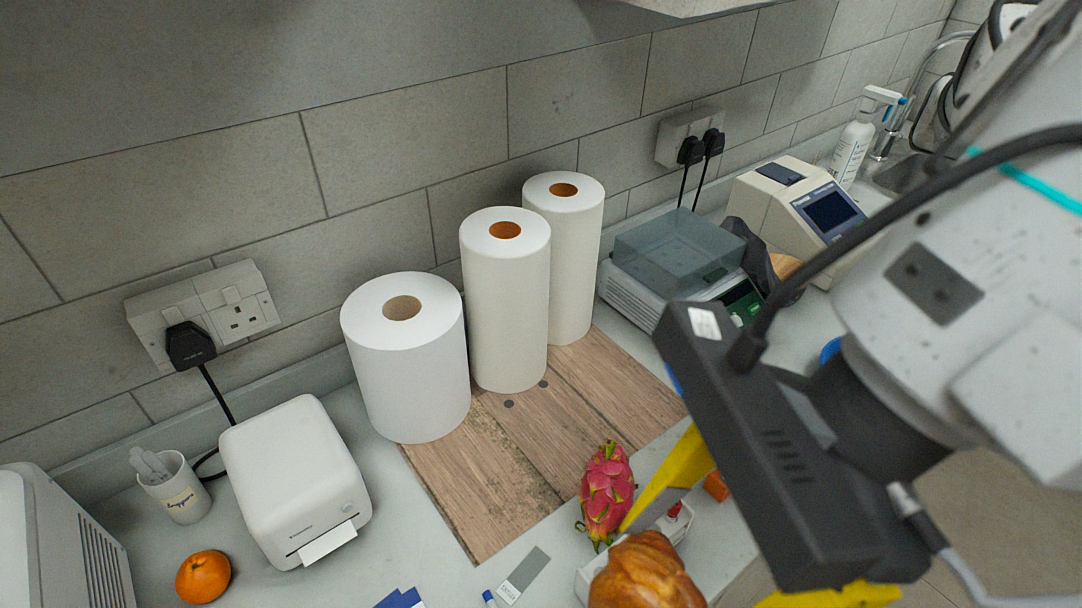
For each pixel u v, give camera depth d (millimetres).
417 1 662
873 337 198
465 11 706
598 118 956
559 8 789
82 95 521
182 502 695
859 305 207
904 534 218
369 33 648
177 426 758
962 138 263
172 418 758
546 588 672
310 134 670
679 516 692
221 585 643
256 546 706
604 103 945
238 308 697
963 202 184
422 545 710
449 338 730
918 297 189
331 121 677
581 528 730
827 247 192
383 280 797
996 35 354
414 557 698
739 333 222
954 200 187
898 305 193
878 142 1545
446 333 719
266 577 677
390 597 661
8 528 480
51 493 560
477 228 765
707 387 222
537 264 748
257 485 629
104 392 686
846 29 1300
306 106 649
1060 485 154
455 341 748
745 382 220
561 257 859
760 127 1302
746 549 712
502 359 845
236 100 601
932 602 1497
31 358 615
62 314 611
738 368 222
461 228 763
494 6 726
